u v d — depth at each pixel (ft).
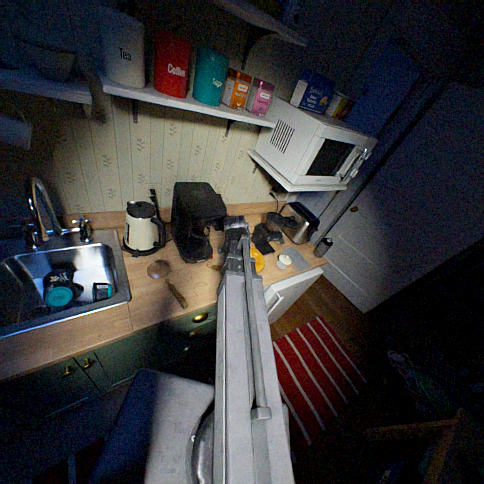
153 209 2.898
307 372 5.580
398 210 6.174
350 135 2.826
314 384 5.412
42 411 3.070
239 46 2.544
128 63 1.800
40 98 2.009
